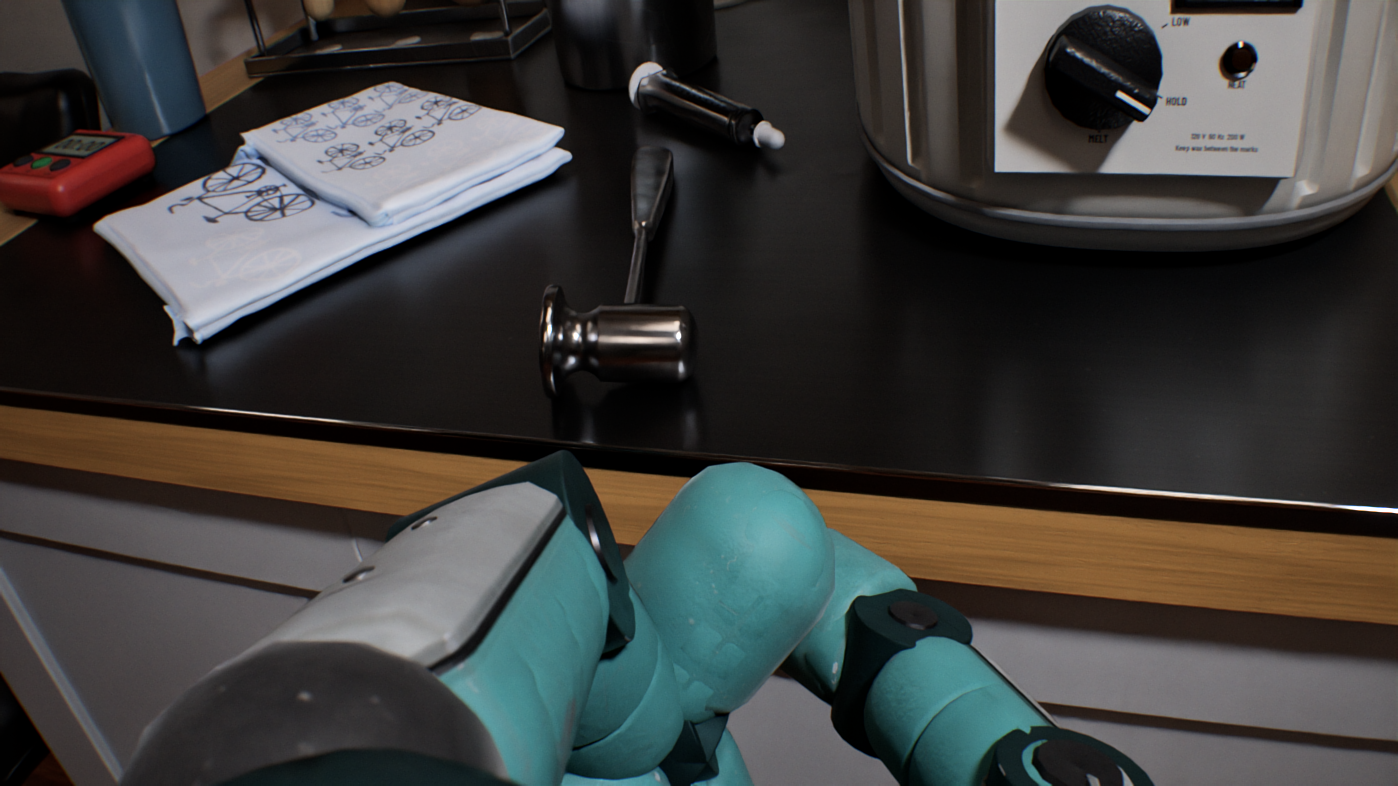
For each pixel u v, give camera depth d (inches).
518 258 17.22
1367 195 13.18
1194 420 11.42
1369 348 11.97
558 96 23.85
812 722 15.43
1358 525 10.01
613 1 22.30
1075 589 11.58
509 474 3.91
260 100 27.70
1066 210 13.68
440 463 13.78
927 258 15.26
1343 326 12.41
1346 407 11.17
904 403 12.49
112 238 20.02
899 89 14.69
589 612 3.17
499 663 2.27
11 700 36.66
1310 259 13.76
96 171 22.29
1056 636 12.79
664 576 4.59
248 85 29.24
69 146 23.41
